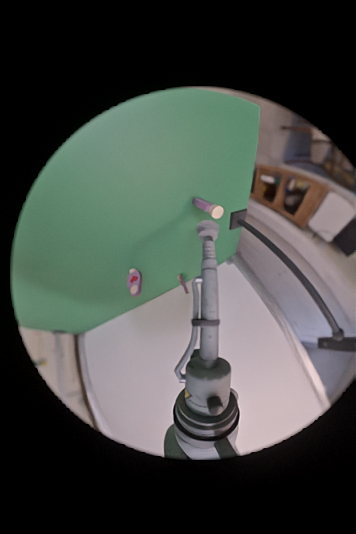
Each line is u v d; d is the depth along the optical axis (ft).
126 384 0.718
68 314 0.596
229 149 0.303
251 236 4.021
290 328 0.797
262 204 2.811
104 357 0.920
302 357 0.577
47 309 0.350
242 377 0.711
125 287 0.862
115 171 0.219
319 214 1.336
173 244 0.764
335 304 1.293
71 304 0.554
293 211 2.520
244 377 0.706
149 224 0.531
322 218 1.308
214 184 0.485
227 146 0.286
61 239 0.243
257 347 0.860
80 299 0.599
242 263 1.329
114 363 0.881
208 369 0.191
